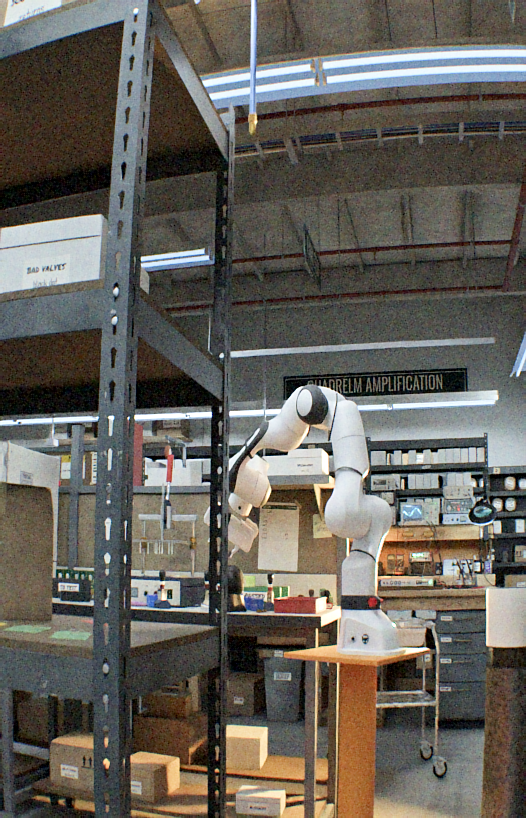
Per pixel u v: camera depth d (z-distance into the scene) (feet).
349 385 29.763
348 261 26.986
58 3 4.128
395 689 21.133
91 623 4.488
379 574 21.008
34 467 11.289
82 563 12.231
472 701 17.663
